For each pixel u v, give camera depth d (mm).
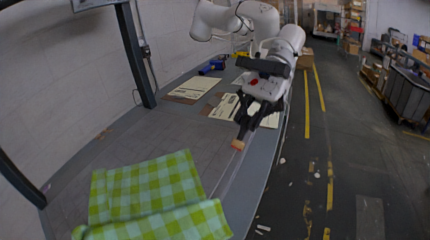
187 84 955
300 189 1166
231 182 370
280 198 1144
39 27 294
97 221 260
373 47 5331
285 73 266
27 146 335
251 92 347
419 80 1089
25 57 281
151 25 785
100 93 624
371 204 811
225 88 849
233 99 733
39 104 373
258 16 332
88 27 483
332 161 1308
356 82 2675
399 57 4276
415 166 810
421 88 889
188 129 520
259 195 348
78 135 552
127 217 281
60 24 368
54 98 429
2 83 215
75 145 541
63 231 225
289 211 1033
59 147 470
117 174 385
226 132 485
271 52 342
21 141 310
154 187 347
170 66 1010
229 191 371
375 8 4103
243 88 364
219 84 903
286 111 1725
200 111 684
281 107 306
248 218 306
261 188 363
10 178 182
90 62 543
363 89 2392
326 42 6985
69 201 302
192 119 586
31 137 351
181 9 953
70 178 387
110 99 680
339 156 1332
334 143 1488
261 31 369
